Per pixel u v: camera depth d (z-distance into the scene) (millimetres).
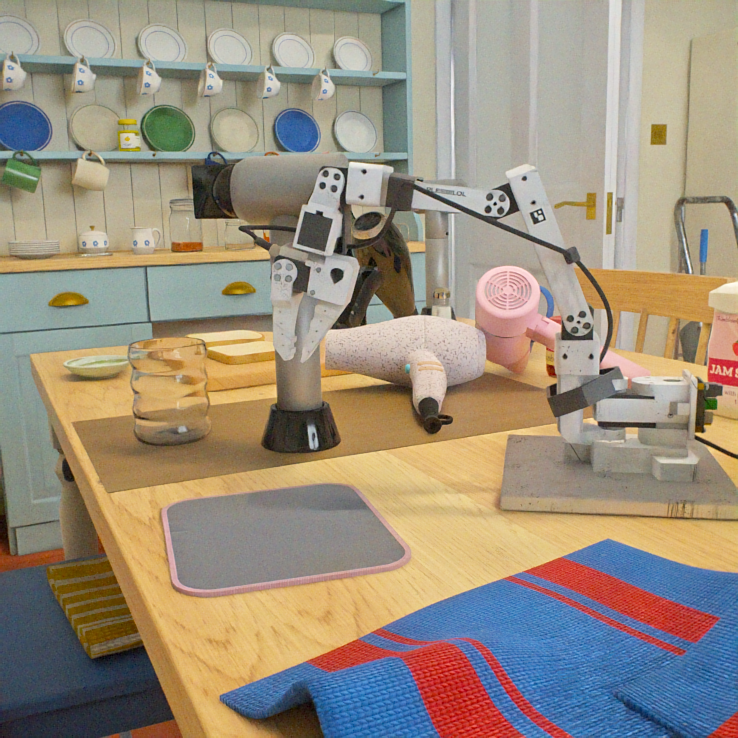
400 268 1330
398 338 1040
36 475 2492
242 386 1116
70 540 1453
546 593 501
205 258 2582
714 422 887
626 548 563
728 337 889
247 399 1052
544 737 366
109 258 2464
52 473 2506
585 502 632
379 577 536
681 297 1433
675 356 3916
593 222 2667
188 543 590
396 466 764
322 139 3101
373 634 458
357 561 553
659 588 503
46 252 2447
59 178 2747
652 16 3658
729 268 3658
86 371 1182
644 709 380
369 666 376
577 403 684
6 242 2711
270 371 1133
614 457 689
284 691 405
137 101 2810
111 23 2738
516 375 1157
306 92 3047
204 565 553
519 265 3039
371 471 751
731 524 608
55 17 2667
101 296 2483
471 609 484
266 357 1192
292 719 389
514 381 1115
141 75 2635
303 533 603
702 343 1402
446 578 532
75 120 2718
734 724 354
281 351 742
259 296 2686
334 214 685
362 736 353
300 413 812
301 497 679
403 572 542
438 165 3321
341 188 688
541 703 389
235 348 1229
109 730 1011
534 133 2901
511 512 643
